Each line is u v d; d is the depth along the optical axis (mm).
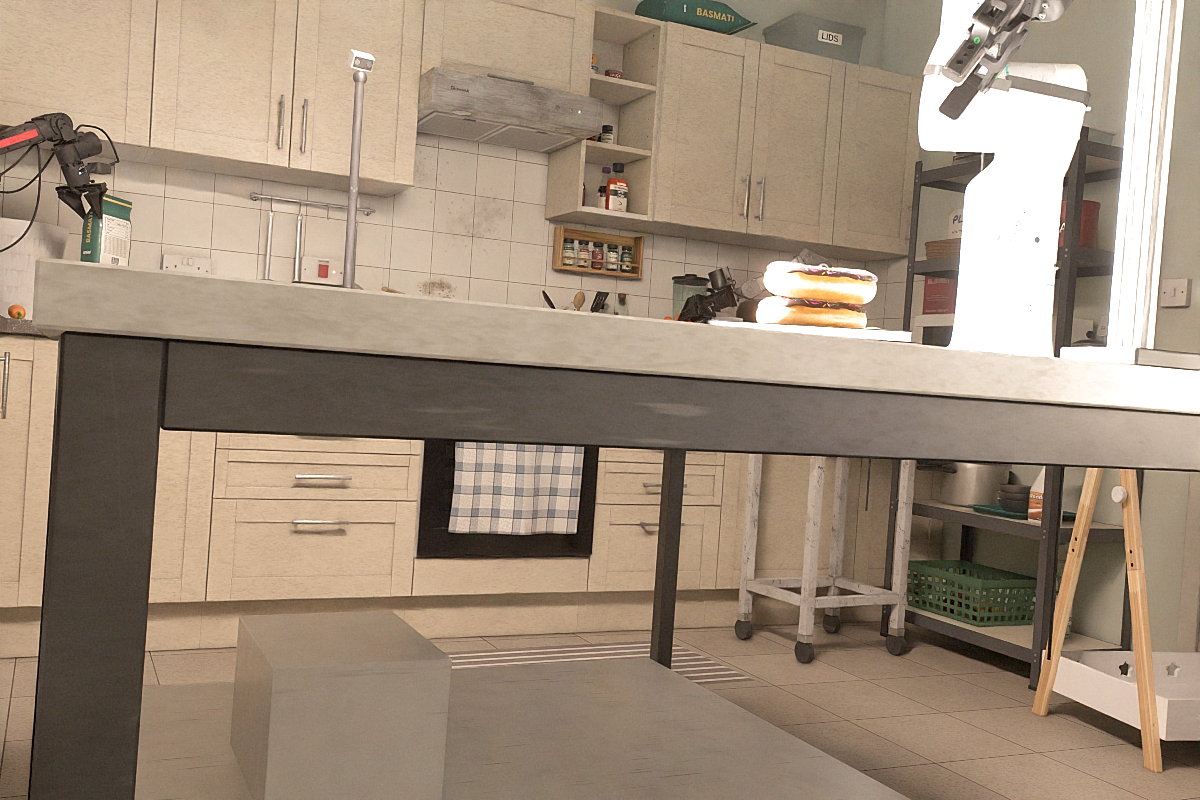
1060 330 3423
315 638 1682
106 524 451
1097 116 3836
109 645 454
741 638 3839
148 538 458
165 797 1576
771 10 4616
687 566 3881
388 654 1616
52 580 444
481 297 4123
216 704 2004
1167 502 3518
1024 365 649
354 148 2170
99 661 453
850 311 1040
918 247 4590
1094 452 691
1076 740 2954
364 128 3600
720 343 560
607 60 4300
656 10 4129
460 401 513
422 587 3464
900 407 624
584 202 4147
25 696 2725
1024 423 665
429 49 3674
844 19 4775
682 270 4485
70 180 3006
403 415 501
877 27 4852
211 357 465
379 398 496
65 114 2962
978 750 2803
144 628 460
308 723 1530
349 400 491
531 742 1907
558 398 534
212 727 1880
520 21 3812
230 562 3213
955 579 3826
